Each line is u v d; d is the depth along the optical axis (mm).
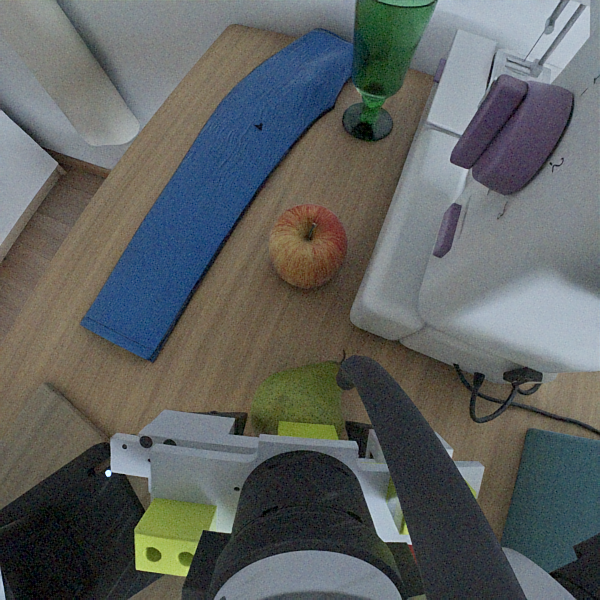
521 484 238
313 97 344
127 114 698
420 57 373
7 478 239
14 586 158
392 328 228
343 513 88
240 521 93
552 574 52
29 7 426
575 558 168
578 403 264
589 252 77
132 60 570
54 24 465
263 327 288
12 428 251
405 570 84
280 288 299
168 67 557
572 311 104
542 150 88
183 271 293
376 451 147
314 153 344
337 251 241
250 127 342
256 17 405
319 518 80
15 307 1076
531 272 99
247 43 404
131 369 278
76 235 318
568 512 186
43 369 277
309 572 64
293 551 70
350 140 349
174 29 469
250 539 76
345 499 96
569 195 76
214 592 71
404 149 345
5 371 277
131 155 348
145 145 352
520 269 102
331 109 359
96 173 1228
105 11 475
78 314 293
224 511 122
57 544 202
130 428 263
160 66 561
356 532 78
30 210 1172
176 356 281
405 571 84
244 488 114
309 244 242
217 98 372
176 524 108
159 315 282
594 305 95
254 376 276
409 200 229
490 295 125
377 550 75
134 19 474
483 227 126
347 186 330
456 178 234
